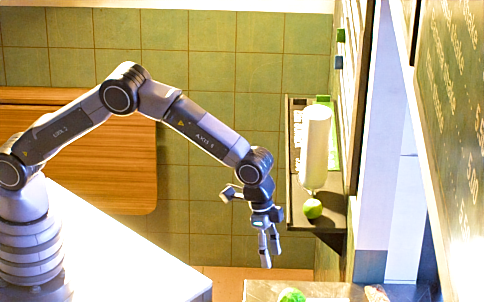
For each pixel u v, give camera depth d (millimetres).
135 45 3589
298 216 2800
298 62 3604
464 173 1120
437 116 1297
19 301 2451
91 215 2762
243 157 2090
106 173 3761
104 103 2125
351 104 2510
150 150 3701
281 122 3738
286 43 3565
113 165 3741
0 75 3670
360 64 2372
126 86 2083
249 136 3775
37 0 3506
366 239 2538
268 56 3595
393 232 2524
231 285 4022
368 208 2487
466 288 1086
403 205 2479
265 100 3691
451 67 1212
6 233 2385
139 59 3618
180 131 2104
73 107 2175
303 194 2875
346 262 2768
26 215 2370
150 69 3638
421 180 2438
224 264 4101
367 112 2387
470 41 1107
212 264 4103
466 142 1115
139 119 3633
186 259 4094
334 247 2869
